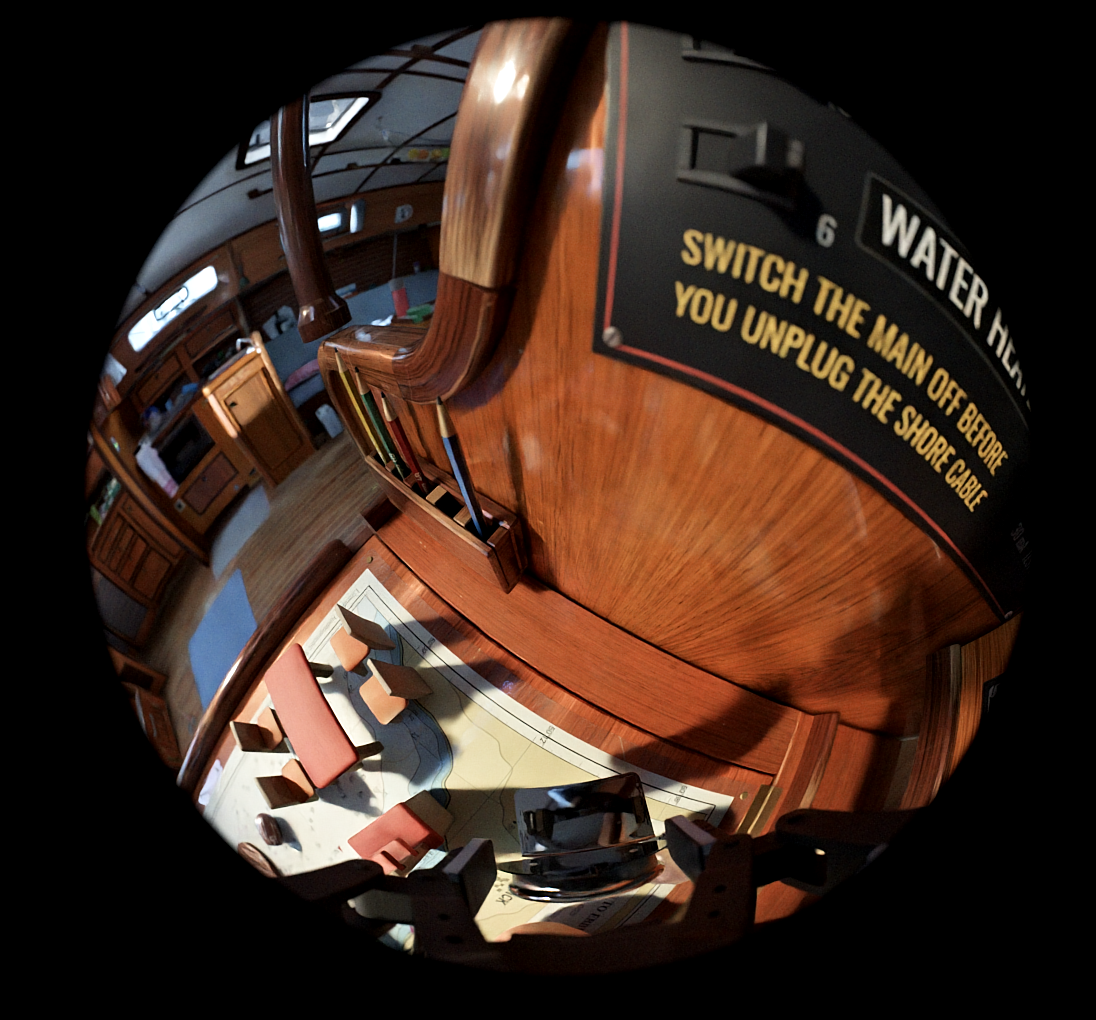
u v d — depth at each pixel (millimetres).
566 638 217
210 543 1030
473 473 181
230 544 1058
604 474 112
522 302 77
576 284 64
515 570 211
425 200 1470
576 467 119
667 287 50
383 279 2133
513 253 60
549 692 188
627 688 190
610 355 72
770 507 76
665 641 199
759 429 63
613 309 62
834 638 87
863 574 62
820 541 69
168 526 580
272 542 1123
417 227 1855
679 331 57
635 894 62
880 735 96
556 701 184
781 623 106
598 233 50
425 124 456
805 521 69
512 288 73
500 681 192
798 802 82
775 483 70
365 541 266
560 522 159
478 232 53
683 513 101
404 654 198
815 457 56
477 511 159
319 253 129
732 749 145
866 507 51
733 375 56
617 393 83
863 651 77
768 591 99
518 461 141
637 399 81
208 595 797
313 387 1521
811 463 58
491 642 213
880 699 81
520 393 107
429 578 246
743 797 111
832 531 64
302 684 122
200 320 585
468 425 145
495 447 144
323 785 77
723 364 56
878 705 85
